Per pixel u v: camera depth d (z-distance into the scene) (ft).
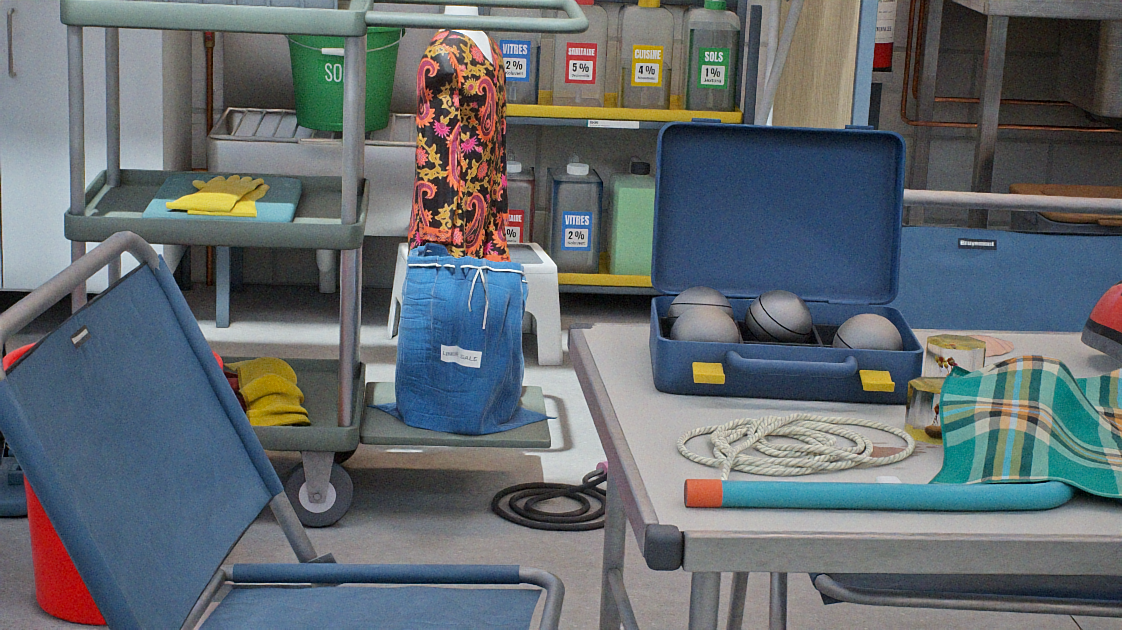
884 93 17.354
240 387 11.942
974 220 15.336
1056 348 7.554
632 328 7.556
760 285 7.408
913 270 8.654
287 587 7.523
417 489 12.561
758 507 5.698
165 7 10.895
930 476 6.044
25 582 10.864
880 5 16.576
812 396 6.732
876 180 7.392
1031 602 7.377
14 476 11.998
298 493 11.767
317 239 11.263
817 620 10.843
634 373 6.971
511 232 16.667
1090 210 8.632
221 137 15.557
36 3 14.686
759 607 10.979
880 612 10.991
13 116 14.879
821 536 5.503
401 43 16.893
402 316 11.976
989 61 15.037
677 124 7.270
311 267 17.438
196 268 17.379
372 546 11.592
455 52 12.781
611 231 16.861
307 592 7.403
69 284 6.512
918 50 17.214
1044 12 14.871
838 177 7.391
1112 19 14.917
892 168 7.388
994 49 15.017
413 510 12.195
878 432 6.443
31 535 10.439
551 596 7.193
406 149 15.663
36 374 6.189
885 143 7.386
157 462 6.926
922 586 7.537
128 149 14.989
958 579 7.592
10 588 10.777
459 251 13.000
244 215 11.348
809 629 10.720
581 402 14.504
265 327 16.090
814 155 7.388
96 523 6.201
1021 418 6.069
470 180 13.019
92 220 11.161
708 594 5.663
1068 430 6.243
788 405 6.685
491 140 13.088
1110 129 17.192
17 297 16.646
